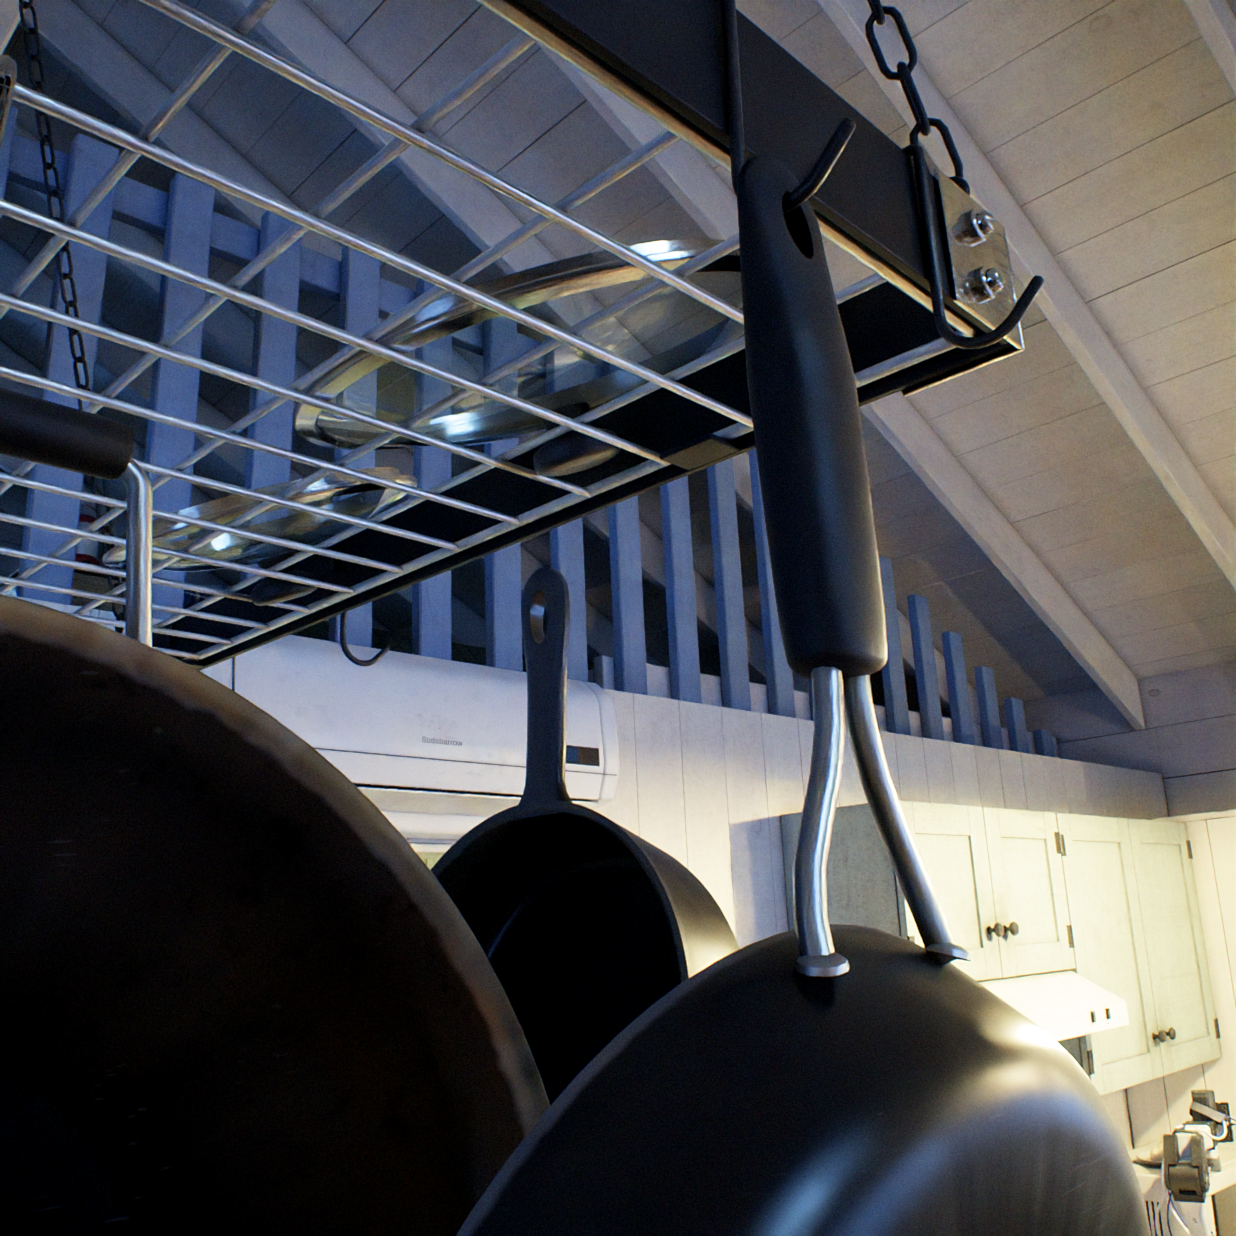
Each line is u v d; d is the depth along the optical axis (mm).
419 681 1845
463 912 626
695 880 533
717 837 2534
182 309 2333
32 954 275
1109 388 3188
